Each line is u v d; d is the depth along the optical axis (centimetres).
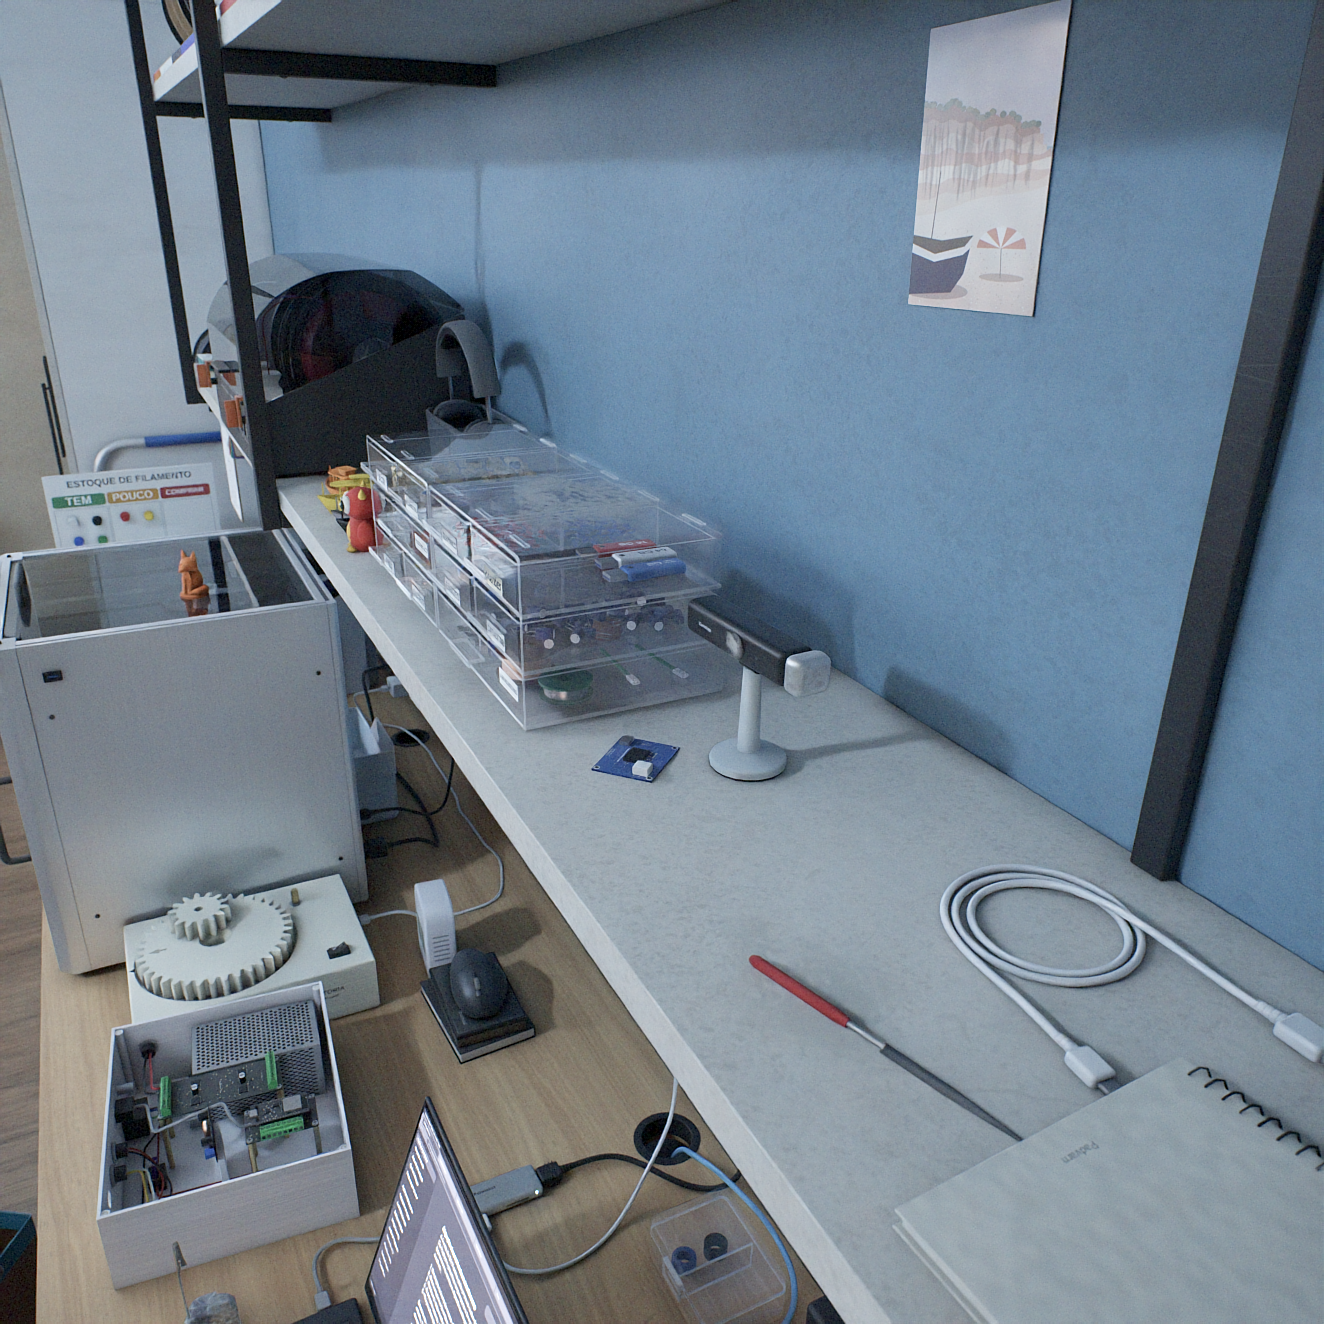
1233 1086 44.2
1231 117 48.1
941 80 62.9
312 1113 112.6
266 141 259.7
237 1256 104.3
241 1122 118.9
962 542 68.1
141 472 252.5
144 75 182.2
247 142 264.0
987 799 64.9
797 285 79.0
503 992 132.1
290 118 193.9
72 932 137.0
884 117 67.9
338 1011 133.6
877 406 73.2
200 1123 118.1
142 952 130.9
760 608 91.4
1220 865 55.1
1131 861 58.7
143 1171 112.3
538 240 120.8
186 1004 125.5
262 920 136.9
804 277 78.1
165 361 273.1
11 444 399.6
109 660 127.3
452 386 135.6
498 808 65.9
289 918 138.2
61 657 124.8
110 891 137.3
